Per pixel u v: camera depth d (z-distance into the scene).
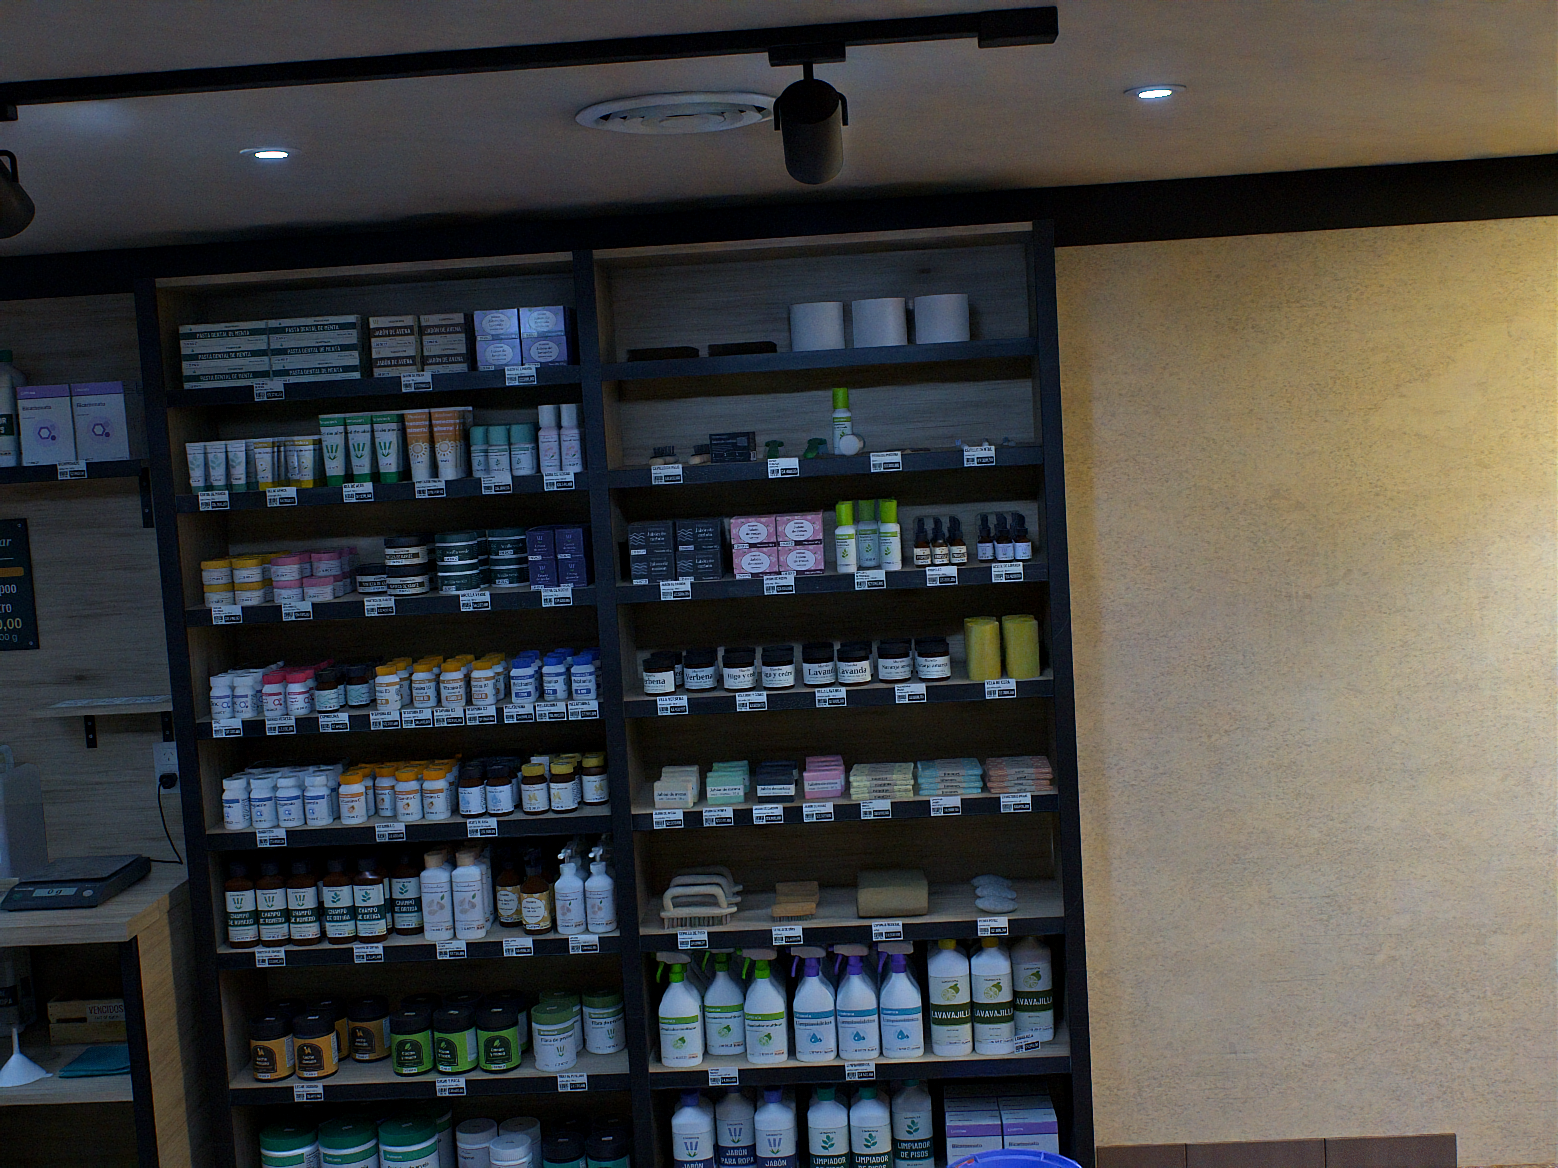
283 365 3.749
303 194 3.312
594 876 3.842
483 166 3.089
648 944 3.808
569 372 3.698
